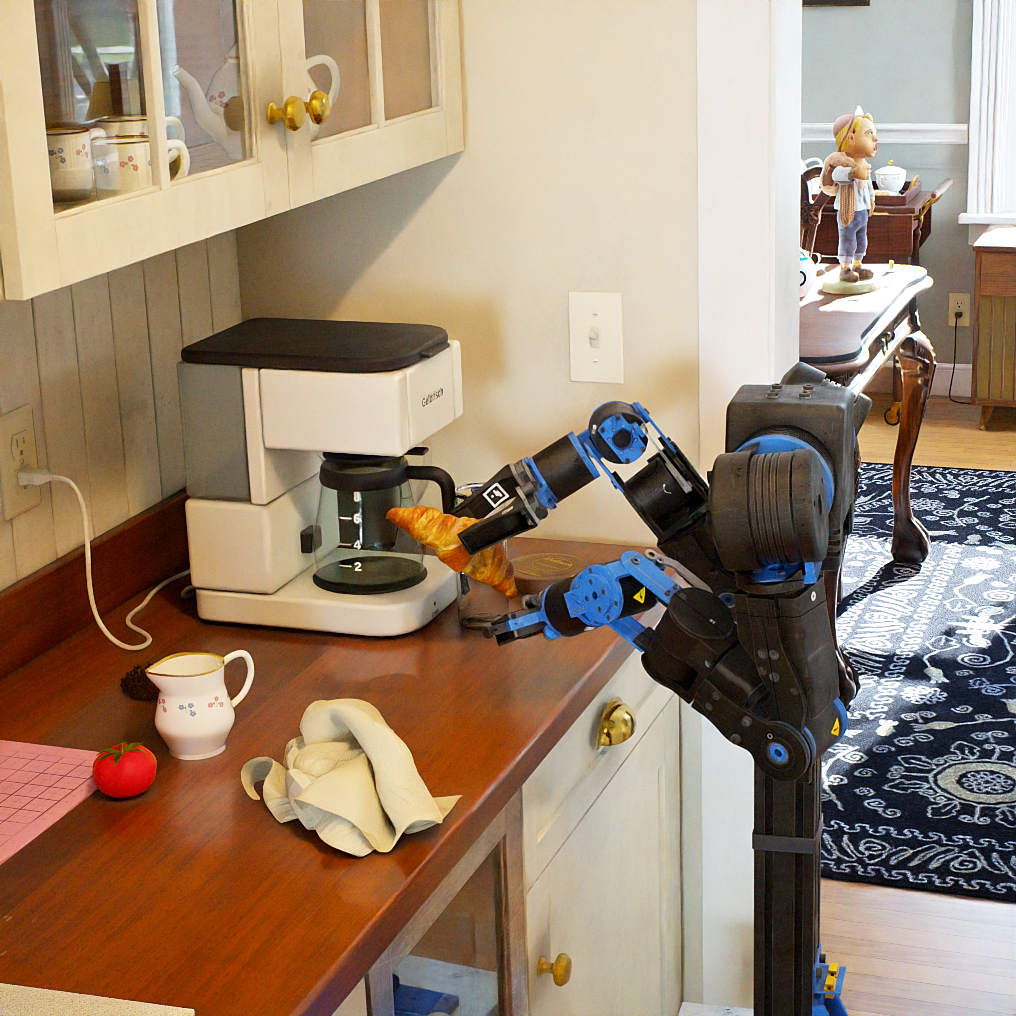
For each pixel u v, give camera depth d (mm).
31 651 2242
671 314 2503
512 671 2173
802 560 1797
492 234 2552
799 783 2025
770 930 2079
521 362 2587
